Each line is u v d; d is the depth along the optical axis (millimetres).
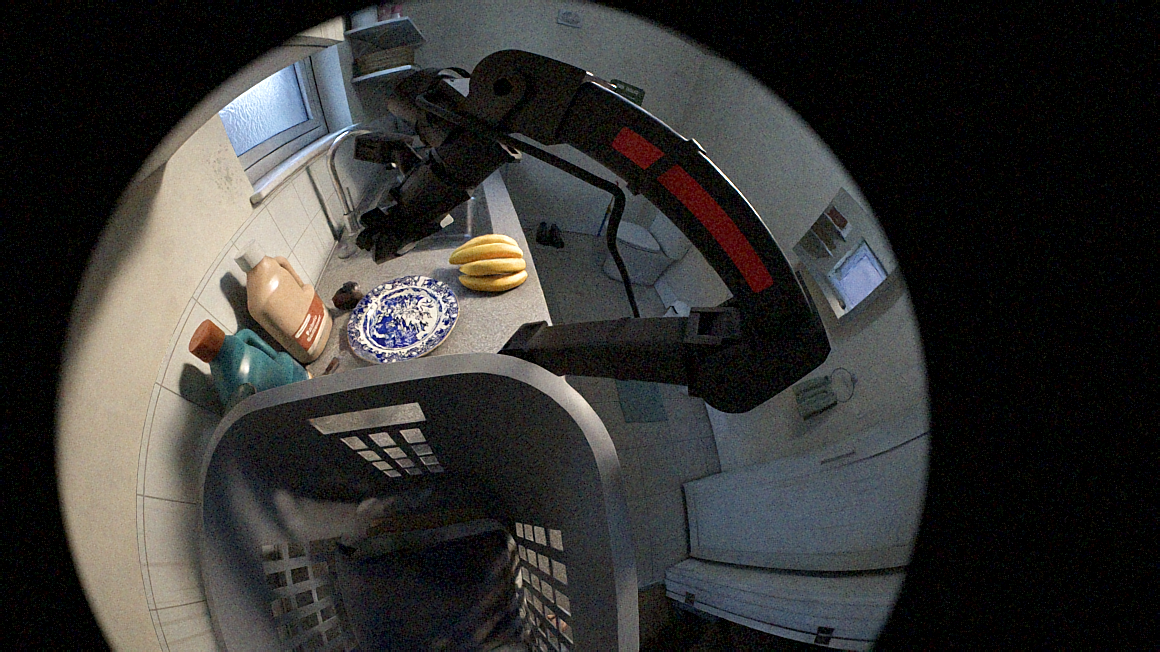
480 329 504
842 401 409
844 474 292
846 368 366
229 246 217
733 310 135
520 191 1589
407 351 464
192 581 148
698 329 158
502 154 120
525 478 286
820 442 582
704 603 830
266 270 267
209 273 194
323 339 470
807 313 62
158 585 84
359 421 440
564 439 188
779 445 882
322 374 465
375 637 250
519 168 1367
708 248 89
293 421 189
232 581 139
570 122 69
